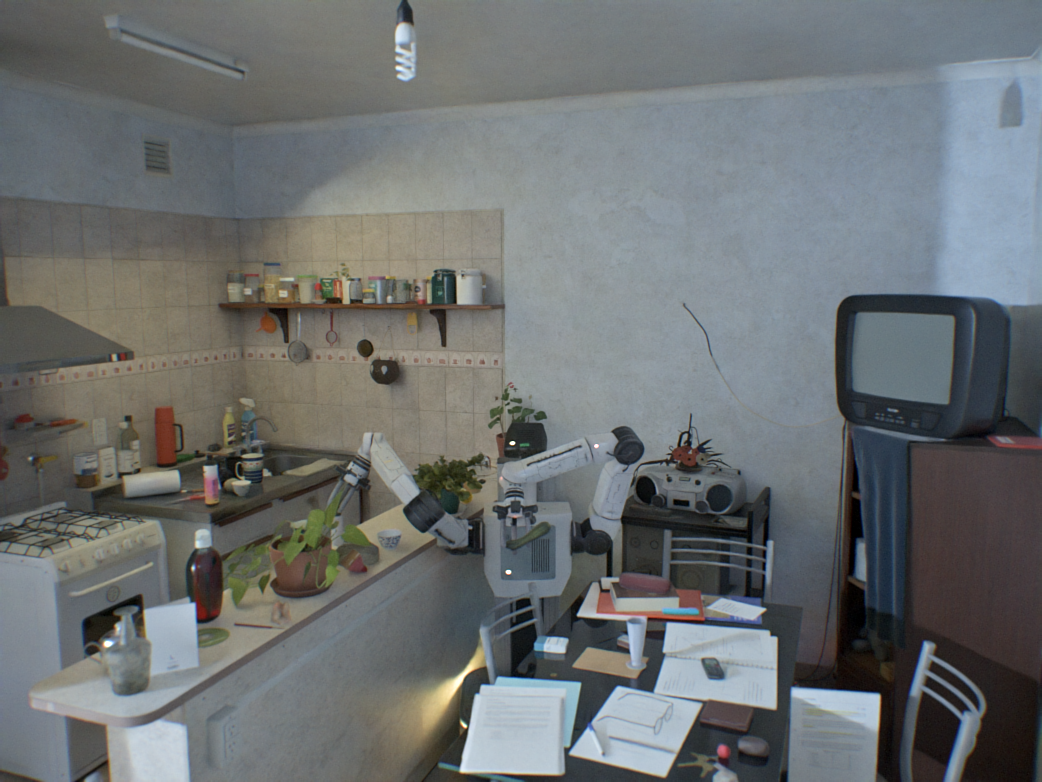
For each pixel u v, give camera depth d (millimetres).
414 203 4224
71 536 3184
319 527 2383
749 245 3681
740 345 3747
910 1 2539
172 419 4059
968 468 2807
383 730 2760
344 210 4369
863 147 3475
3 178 3339
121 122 3864
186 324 4296
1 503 3387
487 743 1914
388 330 4363
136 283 3983
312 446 4618
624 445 2803
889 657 3173
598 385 4001
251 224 4581
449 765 1840
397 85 3593
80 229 3681
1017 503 2769
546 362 4079
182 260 4252
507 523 2940
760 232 3658
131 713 1786
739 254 3700
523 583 2964
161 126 4088
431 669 3073
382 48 3021
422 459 4385
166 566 3383
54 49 3012
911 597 2920
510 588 2969
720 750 1854
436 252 4212
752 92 3592
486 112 4020
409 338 4325
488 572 2983
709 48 3044
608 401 3993
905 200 3444
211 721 1967
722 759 1875
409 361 4342
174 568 3546
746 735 1974
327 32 2824
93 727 3108
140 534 3269
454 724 3282
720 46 3018
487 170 4066
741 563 3864
